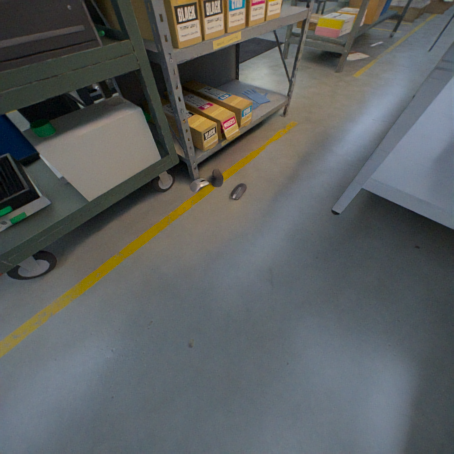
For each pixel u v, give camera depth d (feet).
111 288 2.177
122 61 1.574
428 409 1.562
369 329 1.893
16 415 1.594
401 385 1.650
